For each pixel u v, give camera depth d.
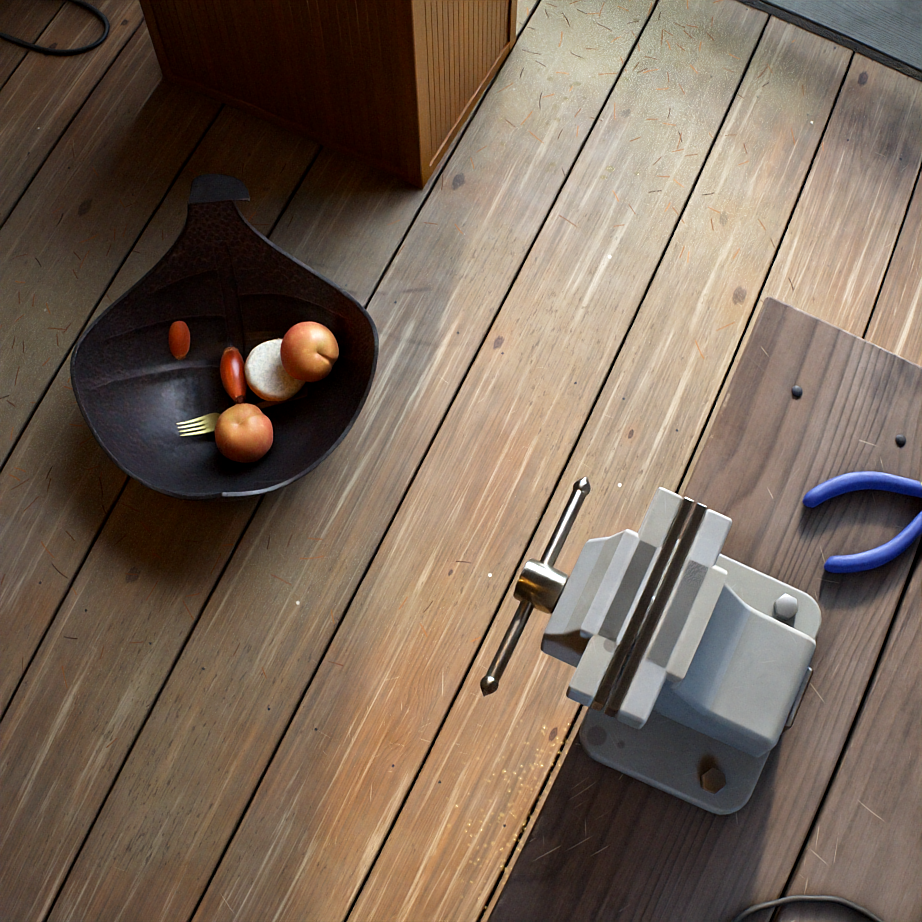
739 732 0.864
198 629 1.881
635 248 2.067
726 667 0.870
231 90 2.125
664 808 0.915
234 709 1.843
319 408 1.958
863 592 0.963
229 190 1.820
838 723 0.931
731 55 2.191
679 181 2.107
